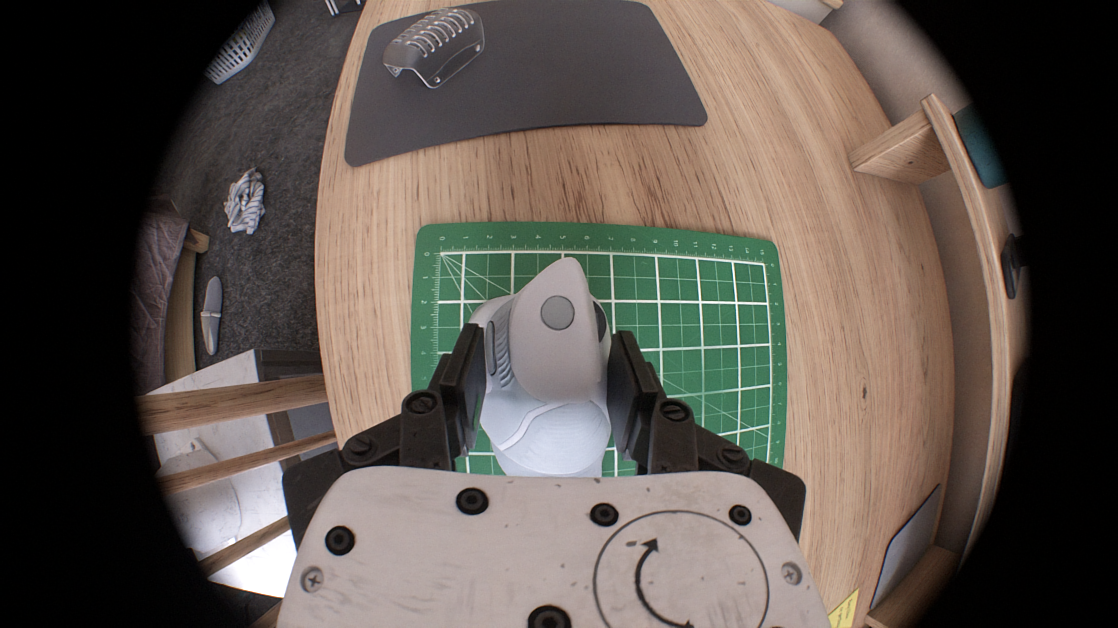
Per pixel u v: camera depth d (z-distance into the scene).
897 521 0.206
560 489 0.059
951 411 0.238
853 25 0.245
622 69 0.189
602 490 0.059
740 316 0.183
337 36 0.871
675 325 0.176
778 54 0.230
